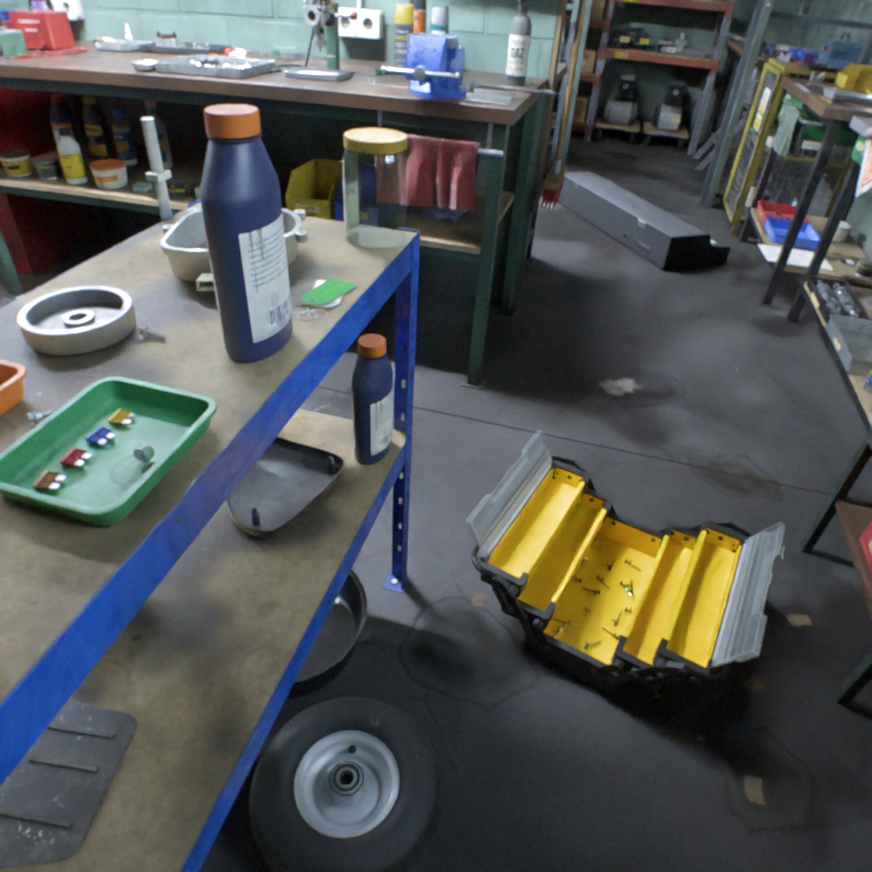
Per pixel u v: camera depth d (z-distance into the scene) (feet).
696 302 9.331
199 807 2.183
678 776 3.780
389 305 8.675
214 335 2.251
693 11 16.539
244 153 1.763
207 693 2.531
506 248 8.261
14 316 2.296
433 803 3.254
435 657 4.363
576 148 16.952
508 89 6.036
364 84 5.884
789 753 3.918
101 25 7.933
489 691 4.182
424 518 5.445
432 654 4.381
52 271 9.057
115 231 9.851
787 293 9.830
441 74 5.044
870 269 8.730
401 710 4.043
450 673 4.270
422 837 3.133
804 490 6.003
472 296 8.815
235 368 2.083
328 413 6.593
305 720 3.539
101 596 1.352
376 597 4.751
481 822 3.525
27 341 2.078
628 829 3.526
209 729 2.412
